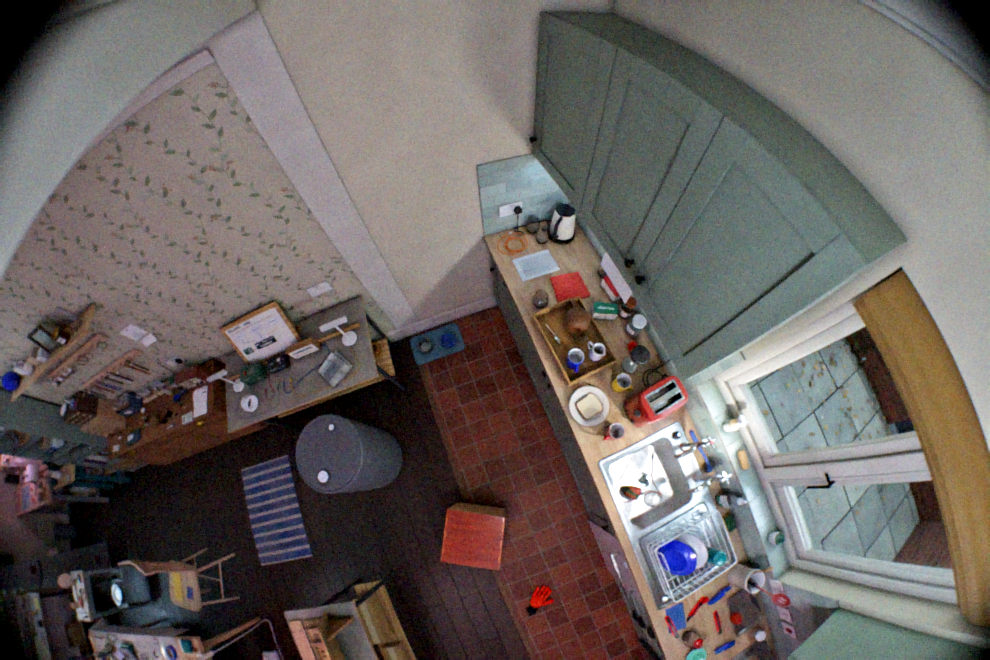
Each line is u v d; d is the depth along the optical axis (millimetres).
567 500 2128
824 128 417
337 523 2052
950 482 307
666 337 970
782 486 1022
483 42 814
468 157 1301
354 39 658
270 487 2126
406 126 1043
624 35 627
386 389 2453
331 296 1798
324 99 802
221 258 1154
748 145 427
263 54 563
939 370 339
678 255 781
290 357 1750
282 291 1559
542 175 1549
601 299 1689
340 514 2079
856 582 608
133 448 1446
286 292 1581
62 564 1095
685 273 782
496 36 803
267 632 1642
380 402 2413
